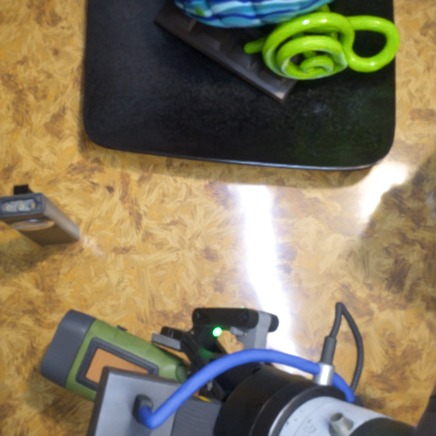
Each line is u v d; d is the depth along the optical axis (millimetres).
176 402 406
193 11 624
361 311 683
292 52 634
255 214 697
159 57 713
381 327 680
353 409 428
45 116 713
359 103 695
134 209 698
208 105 705
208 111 703
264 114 703
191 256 691
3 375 676
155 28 718
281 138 689
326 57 659
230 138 688
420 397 670
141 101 700
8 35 726
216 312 528
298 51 633
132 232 695
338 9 720
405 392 671
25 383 675
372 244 692
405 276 687
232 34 712
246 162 664
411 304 683
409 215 696
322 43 631
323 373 455
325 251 691
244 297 685
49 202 573
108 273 689
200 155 668
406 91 714
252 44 695
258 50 696
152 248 693
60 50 723
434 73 717
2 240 695
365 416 417
